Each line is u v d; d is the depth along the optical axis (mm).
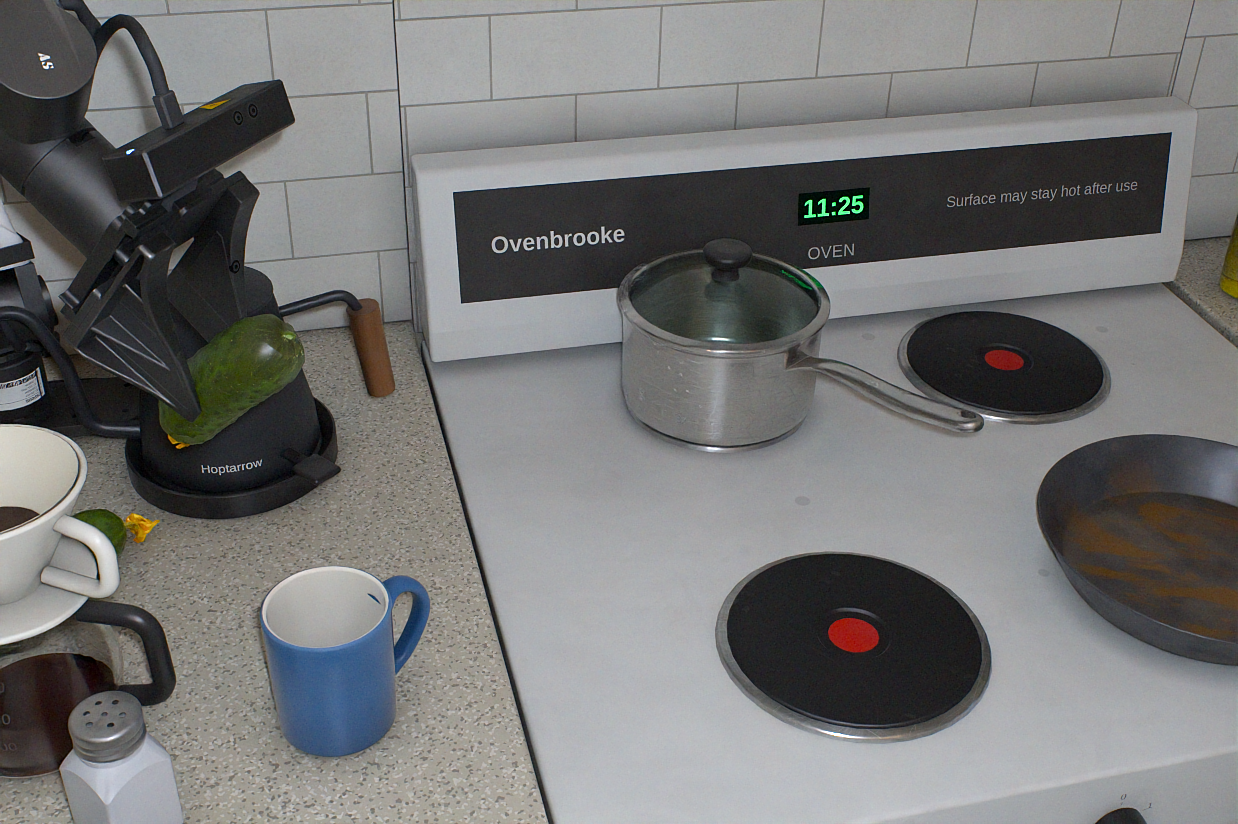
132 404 1215
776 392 1198
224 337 833
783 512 1157
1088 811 955
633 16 1267
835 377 1159
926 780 928
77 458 852
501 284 1287
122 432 1136
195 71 1196
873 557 1106
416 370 1304
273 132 820
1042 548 1129
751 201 1320
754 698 980
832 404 1290
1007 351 1364
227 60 1198
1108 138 1391
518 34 1249
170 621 1020
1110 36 1402
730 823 894
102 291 811
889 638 1029
